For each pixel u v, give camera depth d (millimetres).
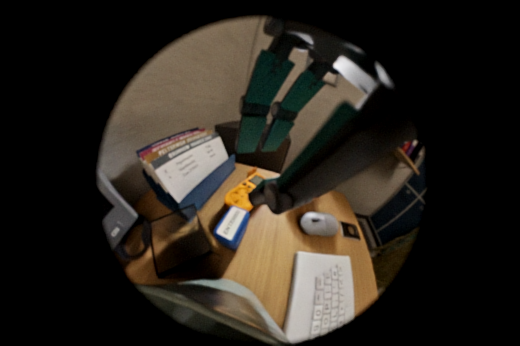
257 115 66
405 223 424
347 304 58
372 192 835
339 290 81
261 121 68
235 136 393
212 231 164
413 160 256
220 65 255
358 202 988
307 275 110
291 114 72
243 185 228
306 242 177
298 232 194
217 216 192
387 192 753
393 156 505
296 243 174
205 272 105
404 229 412
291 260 146
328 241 180
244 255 143
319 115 586
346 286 87
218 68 257
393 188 686
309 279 105
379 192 799
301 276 109
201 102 289
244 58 354
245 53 329
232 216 121
